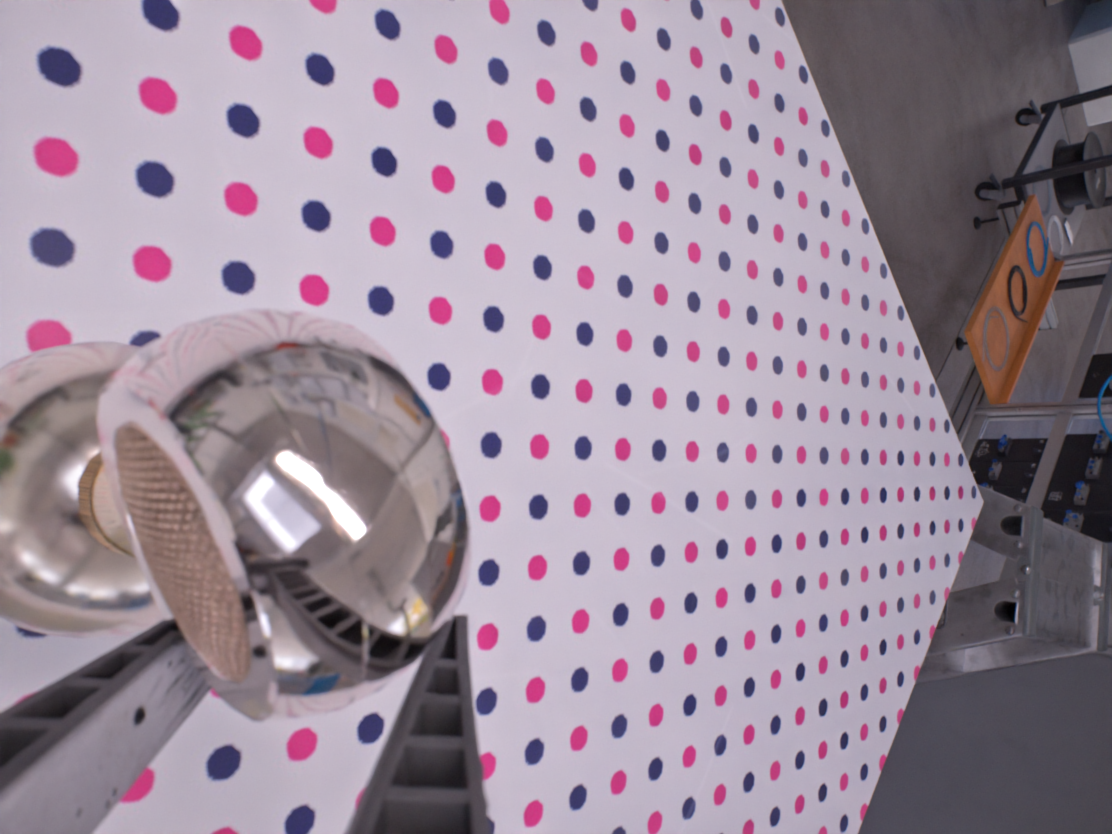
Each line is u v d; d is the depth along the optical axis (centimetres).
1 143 30.0
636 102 53.6
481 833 8.3
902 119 268.9
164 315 33.7
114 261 32.5
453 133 43.7
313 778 37.8
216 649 10.6
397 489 9.7
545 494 47.7
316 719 37.9
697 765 56.7
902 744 190.7
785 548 64.6
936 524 83.4
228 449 9.0
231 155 35.7
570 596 48.9
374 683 10.6
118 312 32.6
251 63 36.3
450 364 43.3
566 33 49.4
